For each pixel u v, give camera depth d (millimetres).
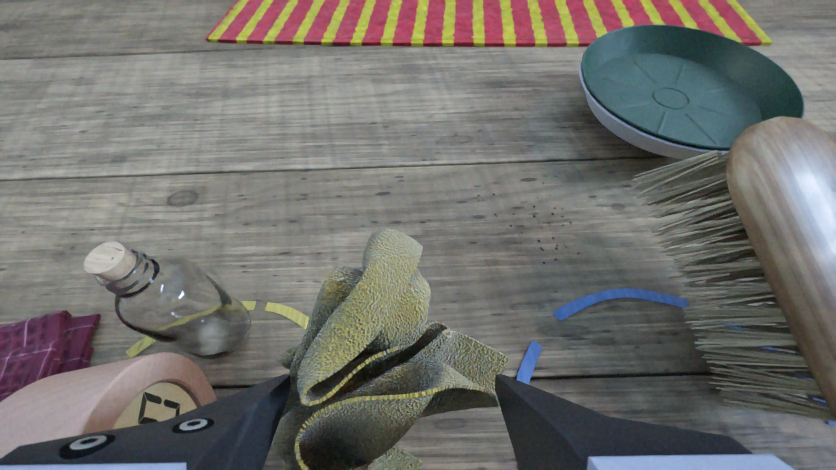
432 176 298
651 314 228
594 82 311
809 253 149
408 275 119
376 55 398
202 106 357
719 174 187
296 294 243
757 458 67
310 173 303
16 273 258
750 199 157
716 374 217
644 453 71
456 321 229
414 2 453
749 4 436
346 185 295
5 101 371
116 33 441
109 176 310
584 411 91
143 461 66
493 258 254
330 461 125
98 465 62
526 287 241
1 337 217
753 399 184
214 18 454
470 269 249
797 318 151
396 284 114
